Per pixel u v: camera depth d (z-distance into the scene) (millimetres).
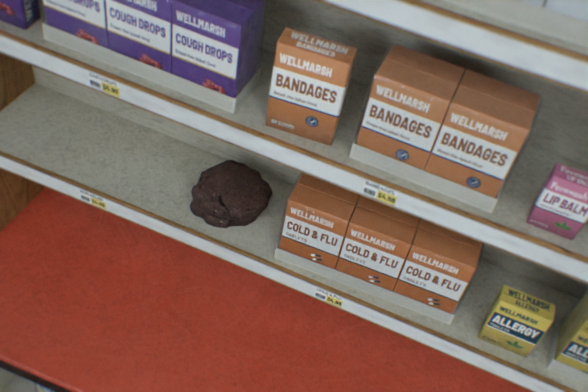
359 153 819
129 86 858
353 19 871
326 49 766
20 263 1205
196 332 1163
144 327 1156
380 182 808
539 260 795
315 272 985
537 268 1022
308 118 818
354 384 1143
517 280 1035
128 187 1044
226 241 1003
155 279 1221
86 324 1145
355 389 1137
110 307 1172
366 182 815
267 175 1103
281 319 1204
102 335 1136
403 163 803
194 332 1163
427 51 861
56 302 1164
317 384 1133
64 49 883
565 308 1013
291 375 1136
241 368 1132
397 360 1185
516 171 857
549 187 756
